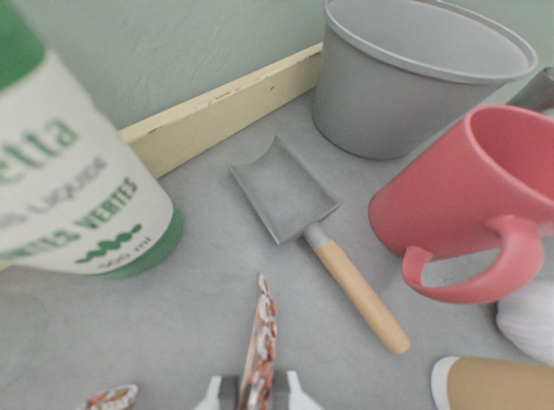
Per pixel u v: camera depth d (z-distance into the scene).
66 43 0.105
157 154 0.161
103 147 0.070
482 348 0.134
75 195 0.066
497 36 0.177
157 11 0.124
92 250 0.087
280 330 0.129
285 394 0.094
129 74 0.135
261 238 0.160
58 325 0.120
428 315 0.142
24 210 0.057
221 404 0.091
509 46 0.167
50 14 0.096
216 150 0.204
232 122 0.202
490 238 0.105
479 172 0.091
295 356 0.123
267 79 0.198
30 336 0.116
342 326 0.133
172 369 0.114
